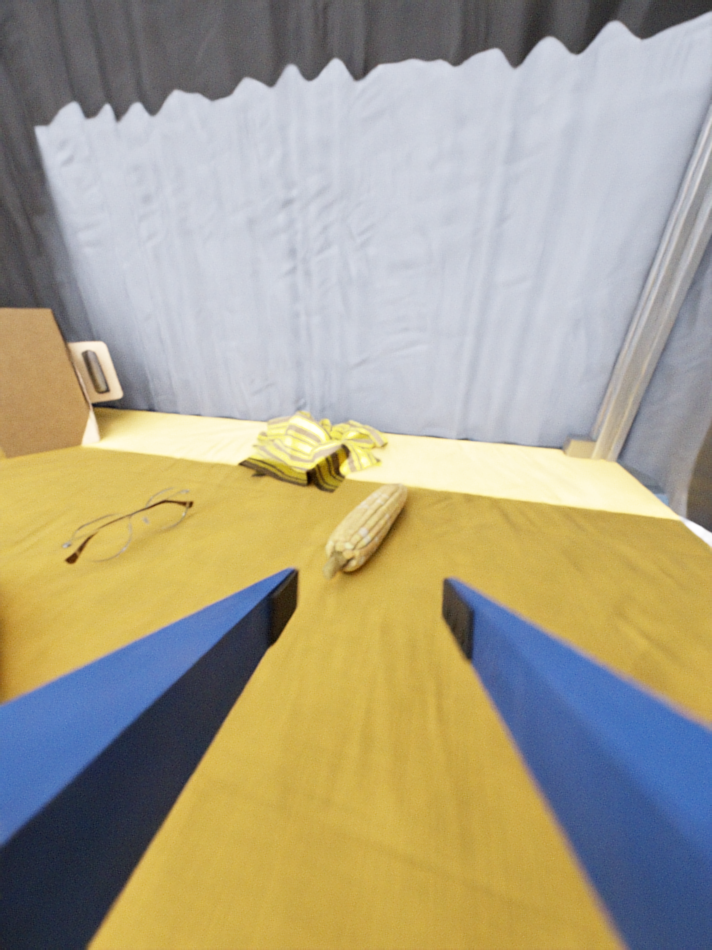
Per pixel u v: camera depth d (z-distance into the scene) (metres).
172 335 0.777
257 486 0.503
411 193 0.547
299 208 0.609
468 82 0.472
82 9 0.556
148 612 0.288
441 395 0.680
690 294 0.484
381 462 0.578
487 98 0.476
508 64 0.450
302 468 0.560
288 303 0.678
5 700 0.221
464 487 0.503
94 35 0.566
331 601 0.300
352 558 0.319
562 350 0.584
